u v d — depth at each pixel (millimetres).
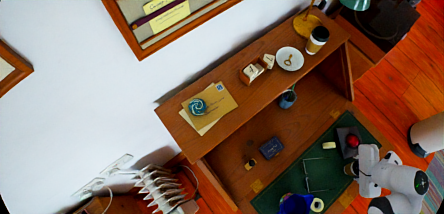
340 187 860
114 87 533
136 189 1411
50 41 329
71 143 580
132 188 1395
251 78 709
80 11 329
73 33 349
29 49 310
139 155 1017
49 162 569
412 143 1667
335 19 1135
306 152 920
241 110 701
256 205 834
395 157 653
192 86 736
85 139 614
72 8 315
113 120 642
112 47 434
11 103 350
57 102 437
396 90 1894
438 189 1499
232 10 618
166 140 1110
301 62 765
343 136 918
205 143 657
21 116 389
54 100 427
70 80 420
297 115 990
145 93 649
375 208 545
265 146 914
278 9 806
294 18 866
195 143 656
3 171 444
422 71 1989
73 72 411
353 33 1092
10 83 308
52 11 295
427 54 2083
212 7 528
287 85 740
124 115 663
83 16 339
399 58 2047
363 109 1814
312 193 852
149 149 1045
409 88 1905
